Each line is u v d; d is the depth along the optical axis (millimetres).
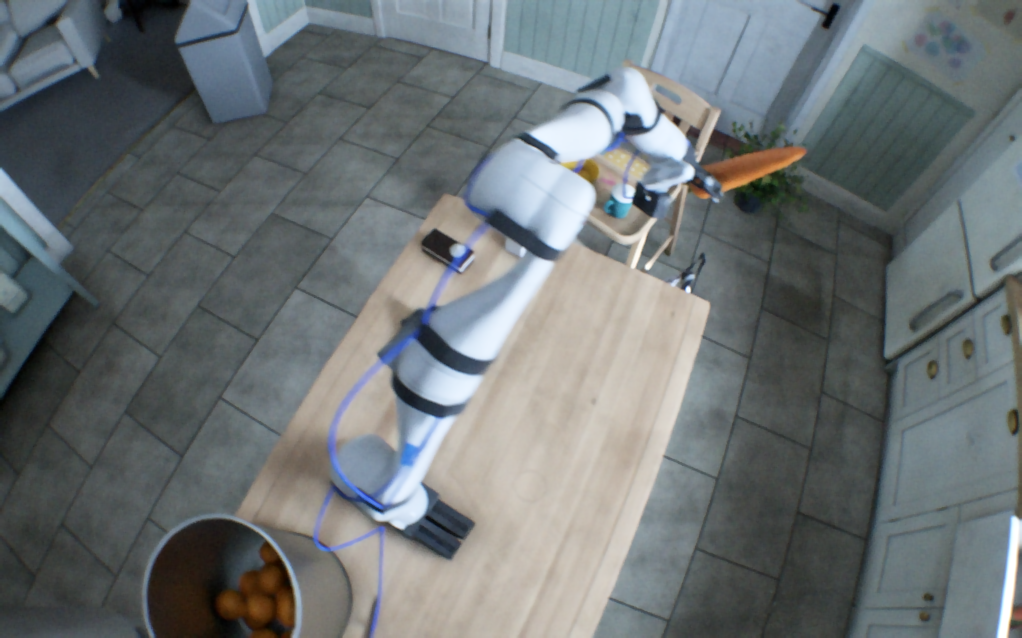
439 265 1198
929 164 2155
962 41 1562
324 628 701
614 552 936
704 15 2301
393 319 1125
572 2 2398
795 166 2394
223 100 2485
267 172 2467
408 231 2347
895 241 2608
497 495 972
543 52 2761
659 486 1902
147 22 3240
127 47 3061
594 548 938
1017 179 1445
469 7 2679
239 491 1749
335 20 3079
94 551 1545
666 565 1764
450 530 897
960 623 1045
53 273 1852
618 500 984
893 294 2283
